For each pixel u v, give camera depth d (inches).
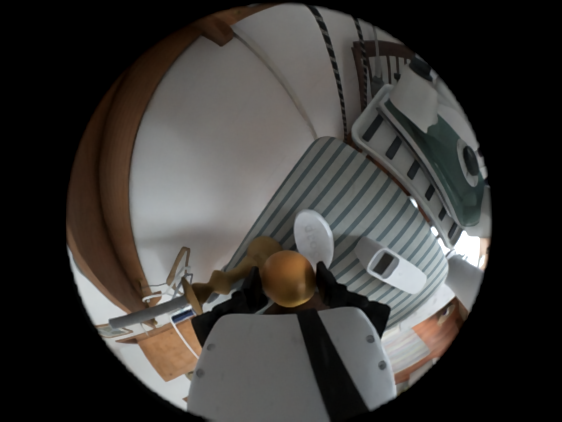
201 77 3.87
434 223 3.73
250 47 3.19
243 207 20.14
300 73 7.56
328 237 6.20
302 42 3.75
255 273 4.73
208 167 10.60
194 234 15.43
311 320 2.15
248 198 19.39
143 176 5.82
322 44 4.06
